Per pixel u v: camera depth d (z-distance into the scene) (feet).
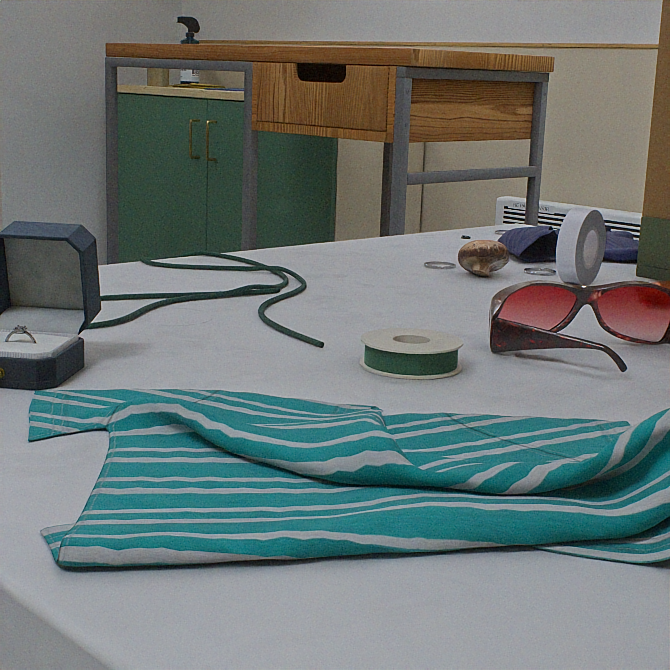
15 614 1.375
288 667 1.216
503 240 4.108
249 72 8.451
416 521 1.526
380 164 11.264
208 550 1.441
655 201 3.664
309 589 1.401
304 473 1.749
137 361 2.446
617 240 4.193
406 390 2.297
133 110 13.135
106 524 1.533
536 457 1.895
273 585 1.408
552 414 2.168
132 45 9.400
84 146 13.788
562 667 1.237
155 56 9.208
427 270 3.713
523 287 2.624
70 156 13.684
